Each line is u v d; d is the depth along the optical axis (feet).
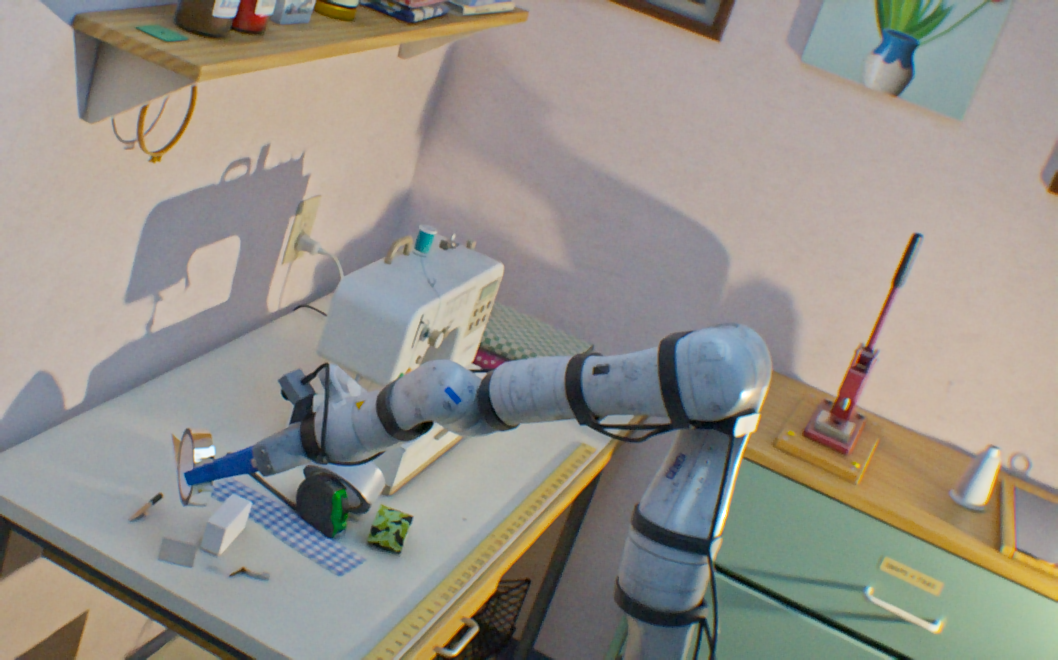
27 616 7.974
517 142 10.084
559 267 10.148
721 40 9.365
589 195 9.953
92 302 7.229
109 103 6.416
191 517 6.850
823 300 9.457
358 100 9.077
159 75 6.283
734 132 9.467
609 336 10.104
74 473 6.902
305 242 9.061
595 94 9.790
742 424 5.082
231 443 7.582
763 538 8.511
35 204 6.449
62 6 6.035
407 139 10.074
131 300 7.570
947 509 8.381
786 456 8.414
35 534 6.707
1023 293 8.948
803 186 9.359
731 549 8.605
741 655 8.717
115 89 6.389
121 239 7.229
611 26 9.650
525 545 7.596
